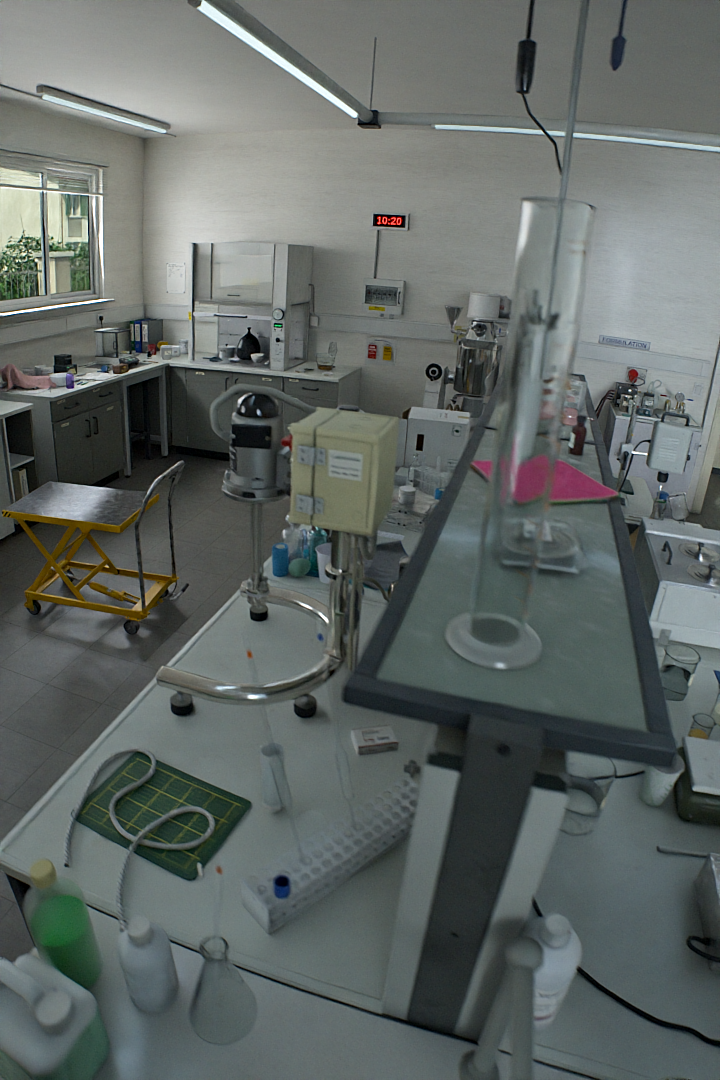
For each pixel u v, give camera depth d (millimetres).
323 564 2038
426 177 5096
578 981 892
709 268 4724
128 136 5381
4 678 2811
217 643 1722
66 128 4618
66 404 4452
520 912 674
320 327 5804
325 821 1188
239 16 1575
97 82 3585
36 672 2883
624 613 827
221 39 2847
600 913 1008
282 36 2799
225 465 5824
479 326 4684
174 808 1179
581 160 4705
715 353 4950
